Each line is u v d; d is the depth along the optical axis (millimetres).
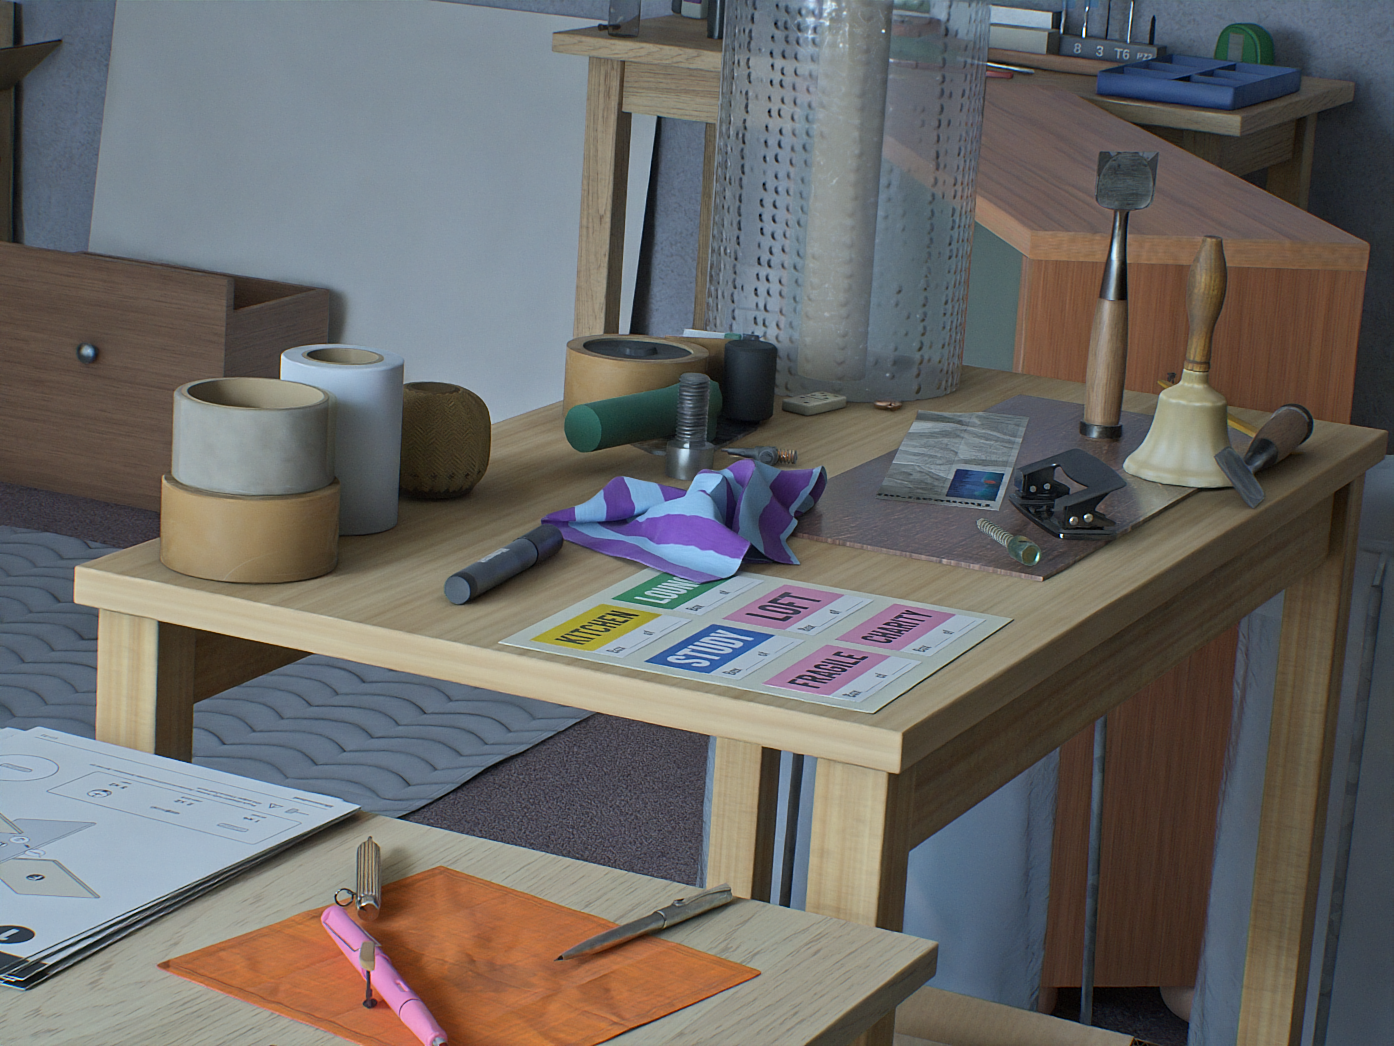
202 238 5335
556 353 5094
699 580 2055
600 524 2170
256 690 4243
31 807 1833
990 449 2431
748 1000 1663
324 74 5235
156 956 1668
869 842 1835
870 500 2269
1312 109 4408
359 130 5214
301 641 1952
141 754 1928
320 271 5252
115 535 4902
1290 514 2391
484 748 4082
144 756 1925
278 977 1650
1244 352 3204
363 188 5215
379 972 1631
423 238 5177
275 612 1956
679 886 1806
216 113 5315
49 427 5097
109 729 2033
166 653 2018
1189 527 2266
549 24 5076
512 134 5109
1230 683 3281
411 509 2183
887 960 1724
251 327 4995
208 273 5239
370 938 1666
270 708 4179
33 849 1773
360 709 4199
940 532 2200
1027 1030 2535
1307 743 2613
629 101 4548
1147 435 2399
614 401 2306
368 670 4352
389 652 1929
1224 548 2264
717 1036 1618
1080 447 2458
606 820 3877
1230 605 2373
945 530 2206
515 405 5126
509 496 2231
